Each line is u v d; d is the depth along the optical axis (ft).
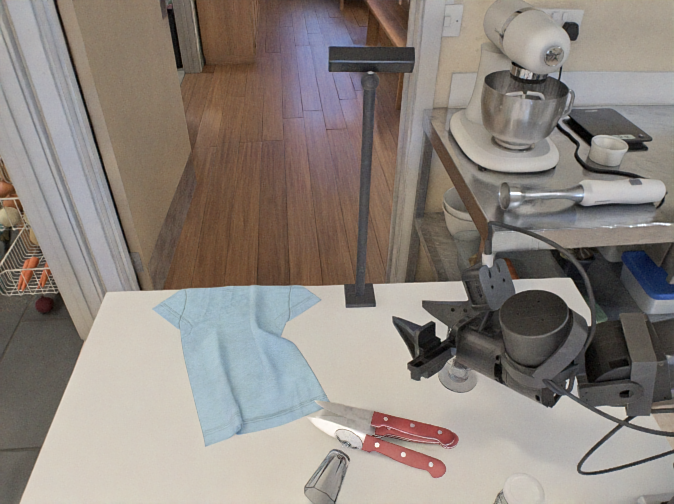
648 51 4.982
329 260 7.862
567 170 4.161
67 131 4.843
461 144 4.343
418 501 2.327
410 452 2.453
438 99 5.092
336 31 17.683
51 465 2.428
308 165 10.175
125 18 5.906
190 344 3.040
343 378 2.871
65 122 4.786
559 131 4.743
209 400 2.735
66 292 5.985
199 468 2.438
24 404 5.756
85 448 2.505
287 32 17.518
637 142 4.558
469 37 4.734
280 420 2.646
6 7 4.153
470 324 1.838
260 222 8.628
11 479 5.048
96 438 2.550
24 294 7.181
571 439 2.578
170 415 2.666
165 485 2.368
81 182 5.196
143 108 6.540
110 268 5.922
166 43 7.619
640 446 2.544
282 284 7.422
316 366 2.935
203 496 2.331
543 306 1.540
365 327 3.178
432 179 5.675
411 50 2.378
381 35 15.308
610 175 4.111
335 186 9.559
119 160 5.694
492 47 4.317
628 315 1.606
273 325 3.171
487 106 3.954
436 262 5.147
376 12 13.980
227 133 11.266
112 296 3.363
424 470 2.446
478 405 2.738
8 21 4.214
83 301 6.047
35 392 5.889
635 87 5.187
